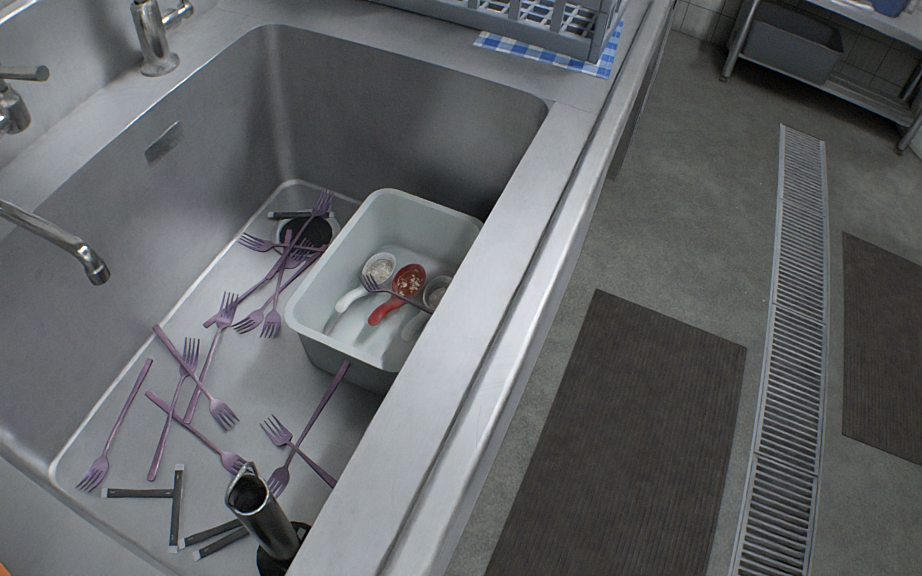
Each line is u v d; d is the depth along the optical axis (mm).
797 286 1670
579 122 704
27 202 560
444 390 475
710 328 1545
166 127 706
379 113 854
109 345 739
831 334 1569
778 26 2284
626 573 1147
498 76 749
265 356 819
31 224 488
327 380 806
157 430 735
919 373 1507
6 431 597
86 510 657
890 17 1874
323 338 716
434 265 937
